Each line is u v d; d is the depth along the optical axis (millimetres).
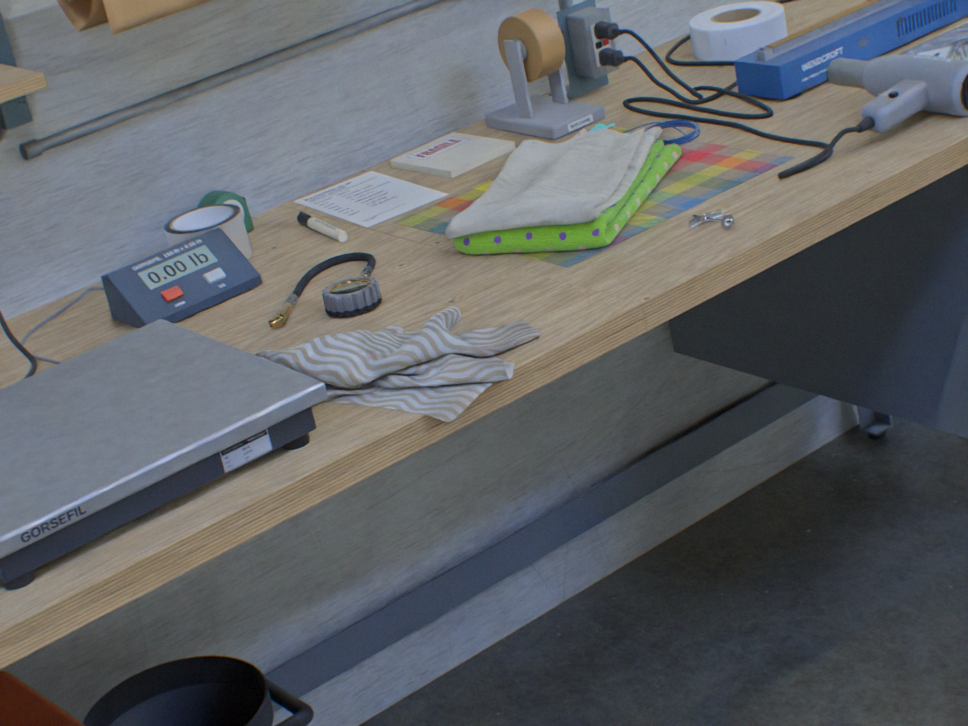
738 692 3104
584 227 2454
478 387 2149
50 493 1949
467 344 2197
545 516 3324
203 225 2731
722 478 3649
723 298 3256
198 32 2775
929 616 3195
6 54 2573
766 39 3113
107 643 2895
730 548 3517
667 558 3528
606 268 2404
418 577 3241
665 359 3490
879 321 2981
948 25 3069
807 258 3053
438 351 2188
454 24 3048
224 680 2745
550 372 2217
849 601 3282
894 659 3103
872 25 2949
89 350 2295
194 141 2808
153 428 2047
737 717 3043
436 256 2561
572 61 3081
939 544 3392
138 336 2306
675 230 2478
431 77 3042
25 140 2647
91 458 2008
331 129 2948
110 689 2916
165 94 2745
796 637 3214
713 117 2873
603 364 3399
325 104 2932
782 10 3139
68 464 2005
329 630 3149
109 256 2762
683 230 2472
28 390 2216
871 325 2998
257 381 2109
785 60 2865
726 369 3594
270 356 2237
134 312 2503
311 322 2431
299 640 3115
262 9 2831
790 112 2824
